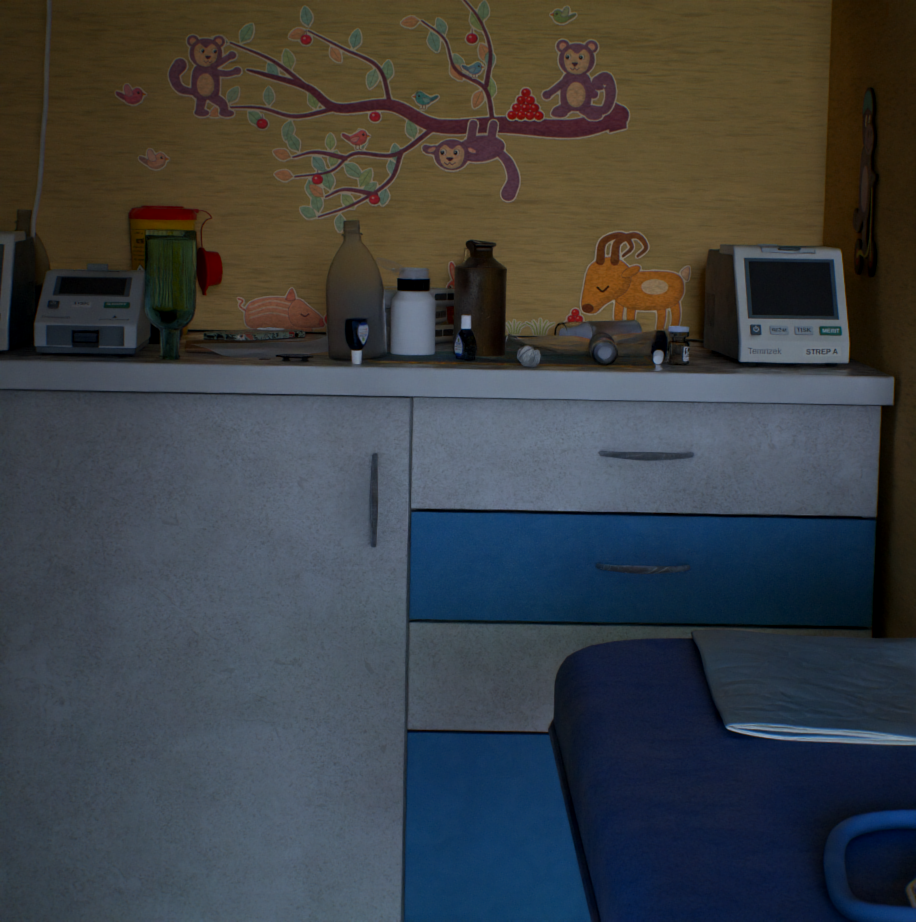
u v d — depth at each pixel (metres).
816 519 3.143
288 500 3.127
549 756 3.173
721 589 3.151
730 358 3.368
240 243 3.695
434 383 3.092
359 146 3.680
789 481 3.136
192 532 3.129
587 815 1.253
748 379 3.099
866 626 3.161
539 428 3.122
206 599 3.140
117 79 3.663
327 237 3.697
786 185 3.700
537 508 3.134
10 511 3.122
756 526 3.142
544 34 3.667
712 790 1.230
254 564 3.136
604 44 3.670
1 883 3.179
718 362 3.290
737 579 3.150
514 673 3.159
